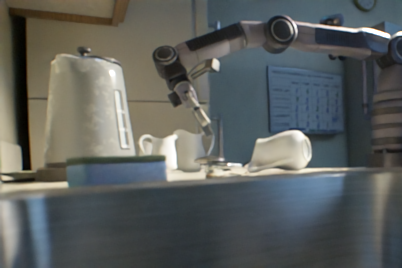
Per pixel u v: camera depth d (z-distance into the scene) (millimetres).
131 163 380
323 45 929
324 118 2615
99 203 292
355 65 2615
